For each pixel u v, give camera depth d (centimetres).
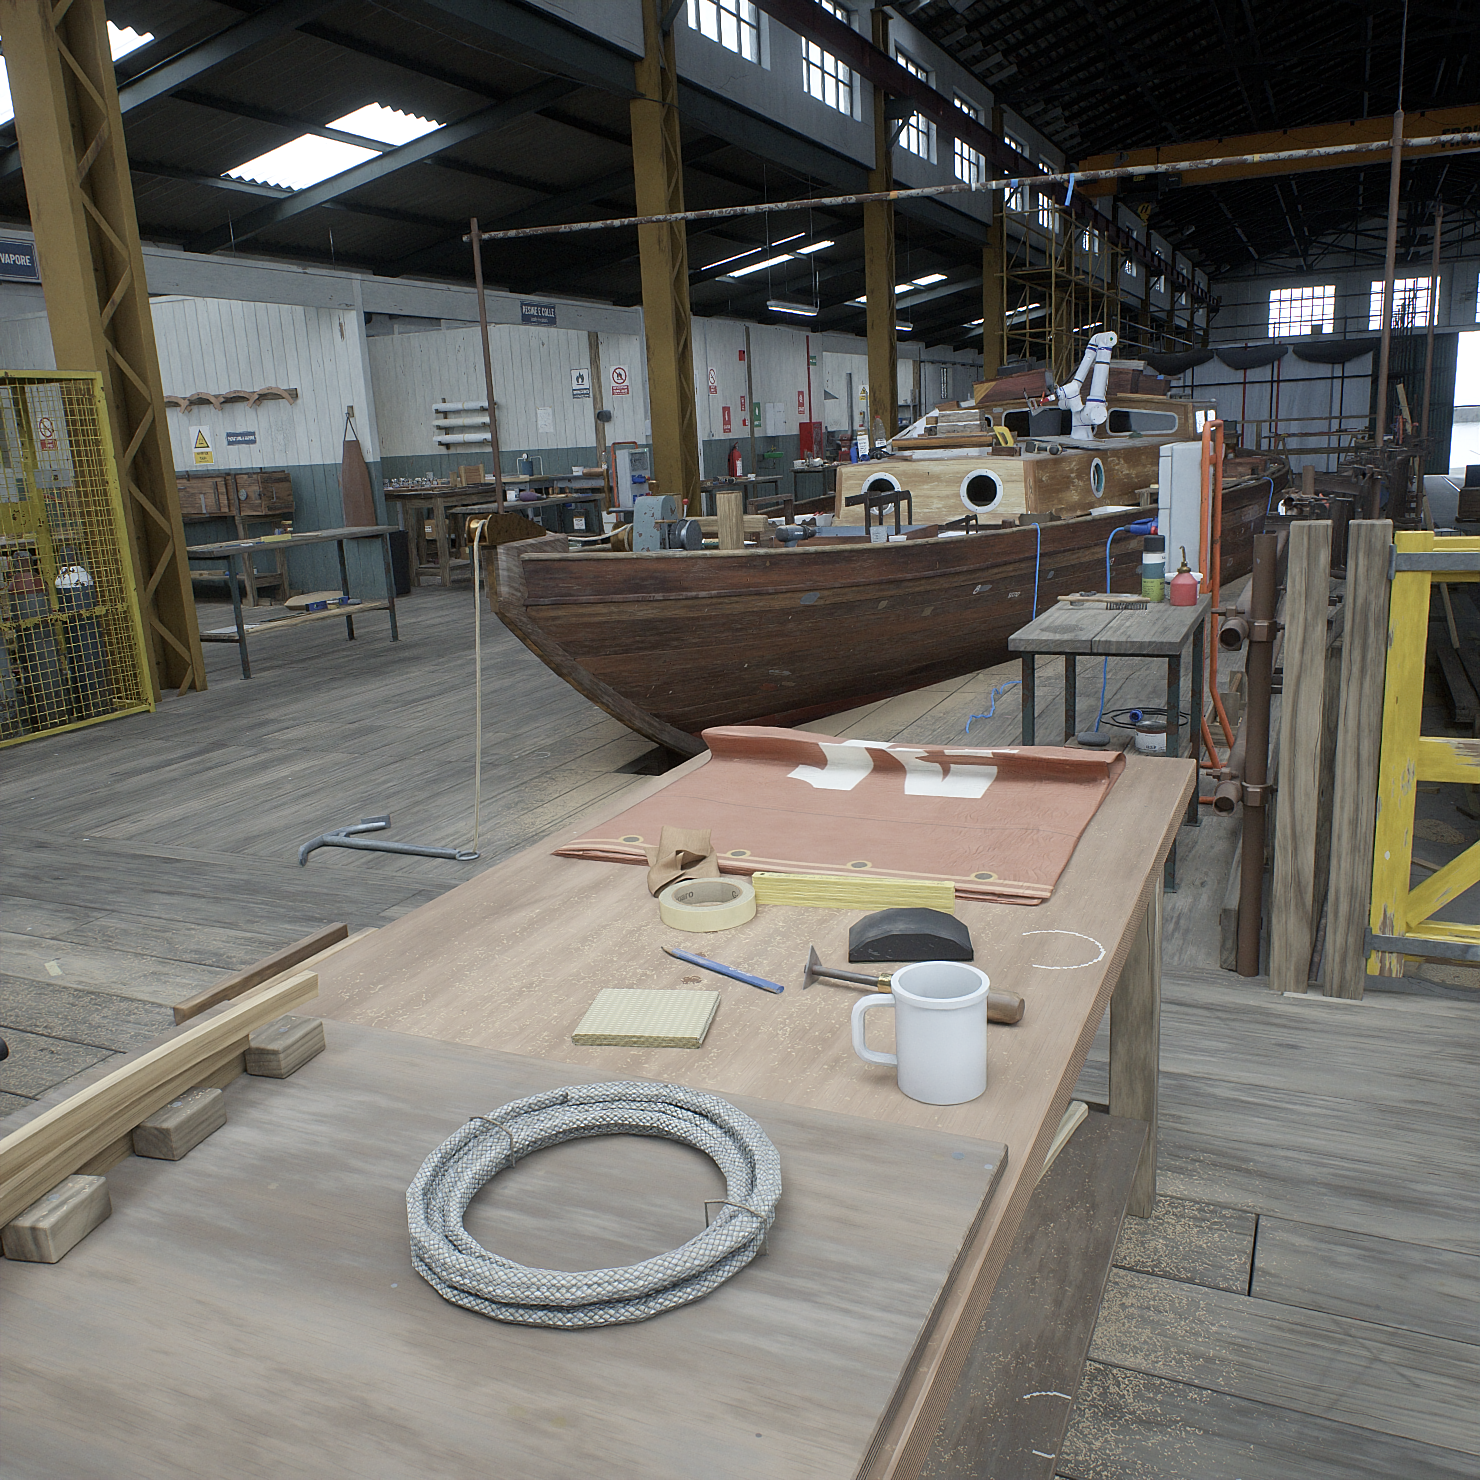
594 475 509.4
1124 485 964.1
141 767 562.1
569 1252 84.7
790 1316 77.5
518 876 164.0
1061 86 2449.3
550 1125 96.1
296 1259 85.5
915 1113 102.9
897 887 144.8
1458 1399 170.6
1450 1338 182.0
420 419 1672.2
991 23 2016.9
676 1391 71.9
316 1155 98.0
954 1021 102.1
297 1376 74.6
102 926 371.5
